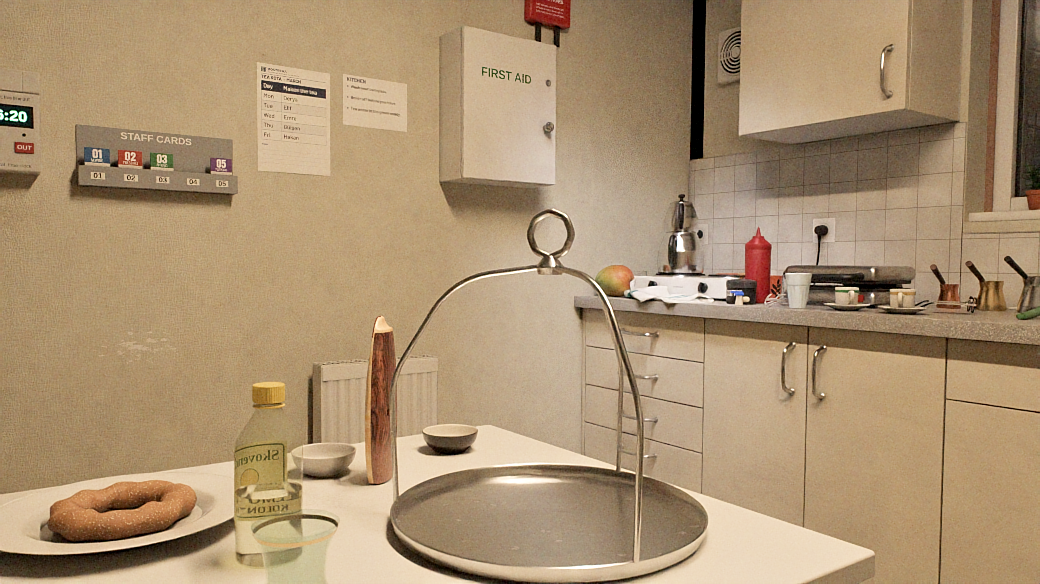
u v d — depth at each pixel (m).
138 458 1.956
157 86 1.945
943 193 2.287
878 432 1.882
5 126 1.709
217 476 0.913
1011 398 1.639
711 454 2.315
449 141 2.372
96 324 1.888
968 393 1.709
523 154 2.436
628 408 2.608
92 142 1.863
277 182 2.133
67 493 0.852
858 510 1.930
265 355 2.134
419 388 2.301
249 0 2.068
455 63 2.332
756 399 2.176
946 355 1.752
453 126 2.350
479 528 0.791
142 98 1.926
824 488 2.006
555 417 2.753
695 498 0.911
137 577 0.674
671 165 3.046
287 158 2.145
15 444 1.801
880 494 1.882
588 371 2.777
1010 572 1.648
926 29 2.117
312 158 2.187
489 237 2.554
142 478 0.908
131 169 1.874
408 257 2.380
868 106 2.156
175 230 1.984
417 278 2.402
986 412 1.680
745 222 2.877
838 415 1.969
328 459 0.970
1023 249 2.116
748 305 2.231
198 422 2.037
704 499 0.907
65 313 1.848
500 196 2.573
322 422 2.126
